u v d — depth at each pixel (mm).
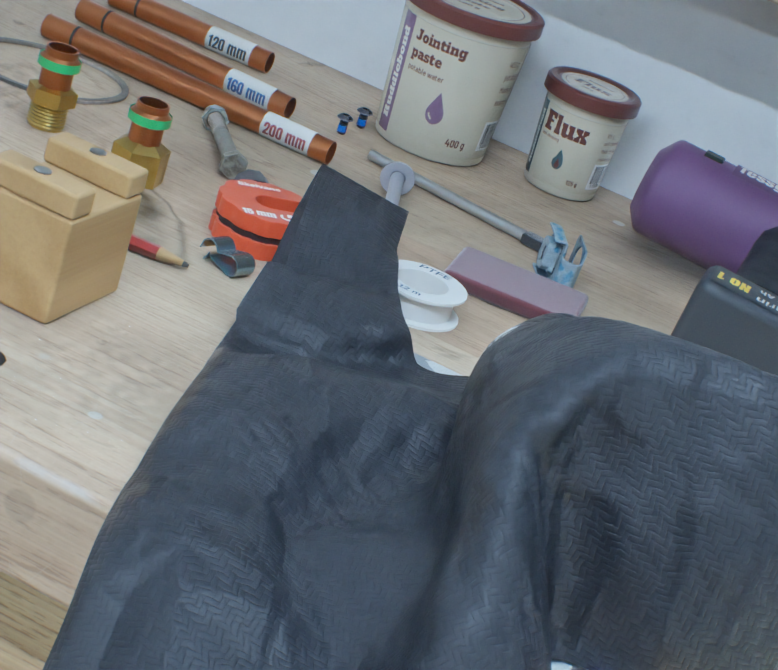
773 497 643
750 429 644
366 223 927
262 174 980
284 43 1285
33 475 685
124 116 1052
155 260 885
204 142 1055
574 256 1038
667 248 1105
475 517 617
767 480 643
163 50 1156
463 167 1163
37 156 957
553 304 972
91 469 694
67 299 796
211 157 1037
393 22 1249
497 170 1180
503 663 595
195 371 793
